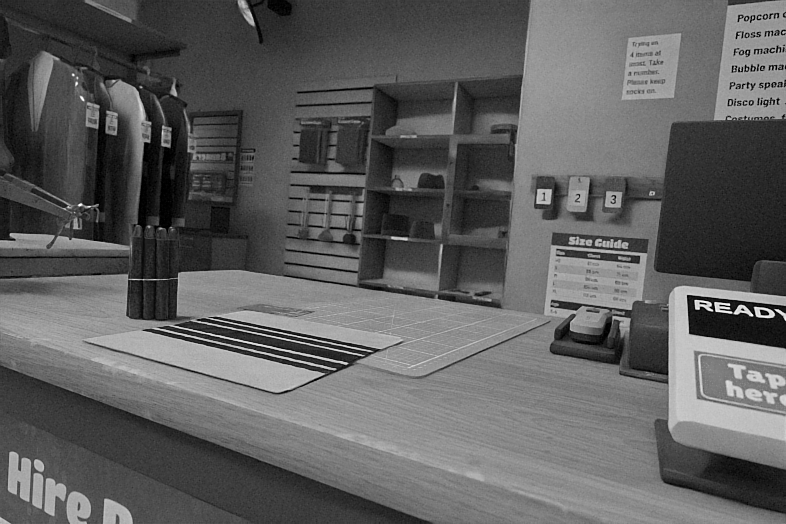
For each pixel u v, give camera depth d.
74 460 0.426
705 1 1.501
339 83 3.539
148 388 0.348
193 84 4.220
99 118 1.878
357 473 0.271
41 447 0.448
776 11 1.423
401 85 2.977
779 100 1.422
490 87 2.871
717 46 1.488
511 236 1.771
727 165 0.450
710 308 0.309
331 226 3.581
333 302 0.759
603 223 1.635
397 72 3.353
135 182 2.010
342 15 3.545
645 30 1.574
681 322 0.303
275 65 3.821
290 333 0.507
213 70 4.115
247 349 0.437
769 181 0.438
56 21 2.179
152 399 0.346
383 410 0.322
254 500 0.336
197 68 4.197
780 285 0.435
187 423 0.330
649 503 0.231
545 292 1.720
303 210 3.691
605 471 0.261
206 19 4.145
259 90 3.895
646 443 0.305
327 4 3.601
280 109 3.804
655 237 1.567
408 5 3.312
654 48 1.563
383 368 0.414
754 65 1.448
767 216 0.446
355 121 3.327
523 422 0.322
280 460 0.295
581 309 0.654
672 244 0.486
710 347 0.279
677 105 1.536
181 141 2.214
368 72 3.454
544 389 0.401
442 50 3.206
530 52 1.735
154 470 0.381
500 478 0.243
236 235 3.839
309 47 3.676
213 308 0.633
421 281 3.279
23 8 2.064
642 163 1.581
